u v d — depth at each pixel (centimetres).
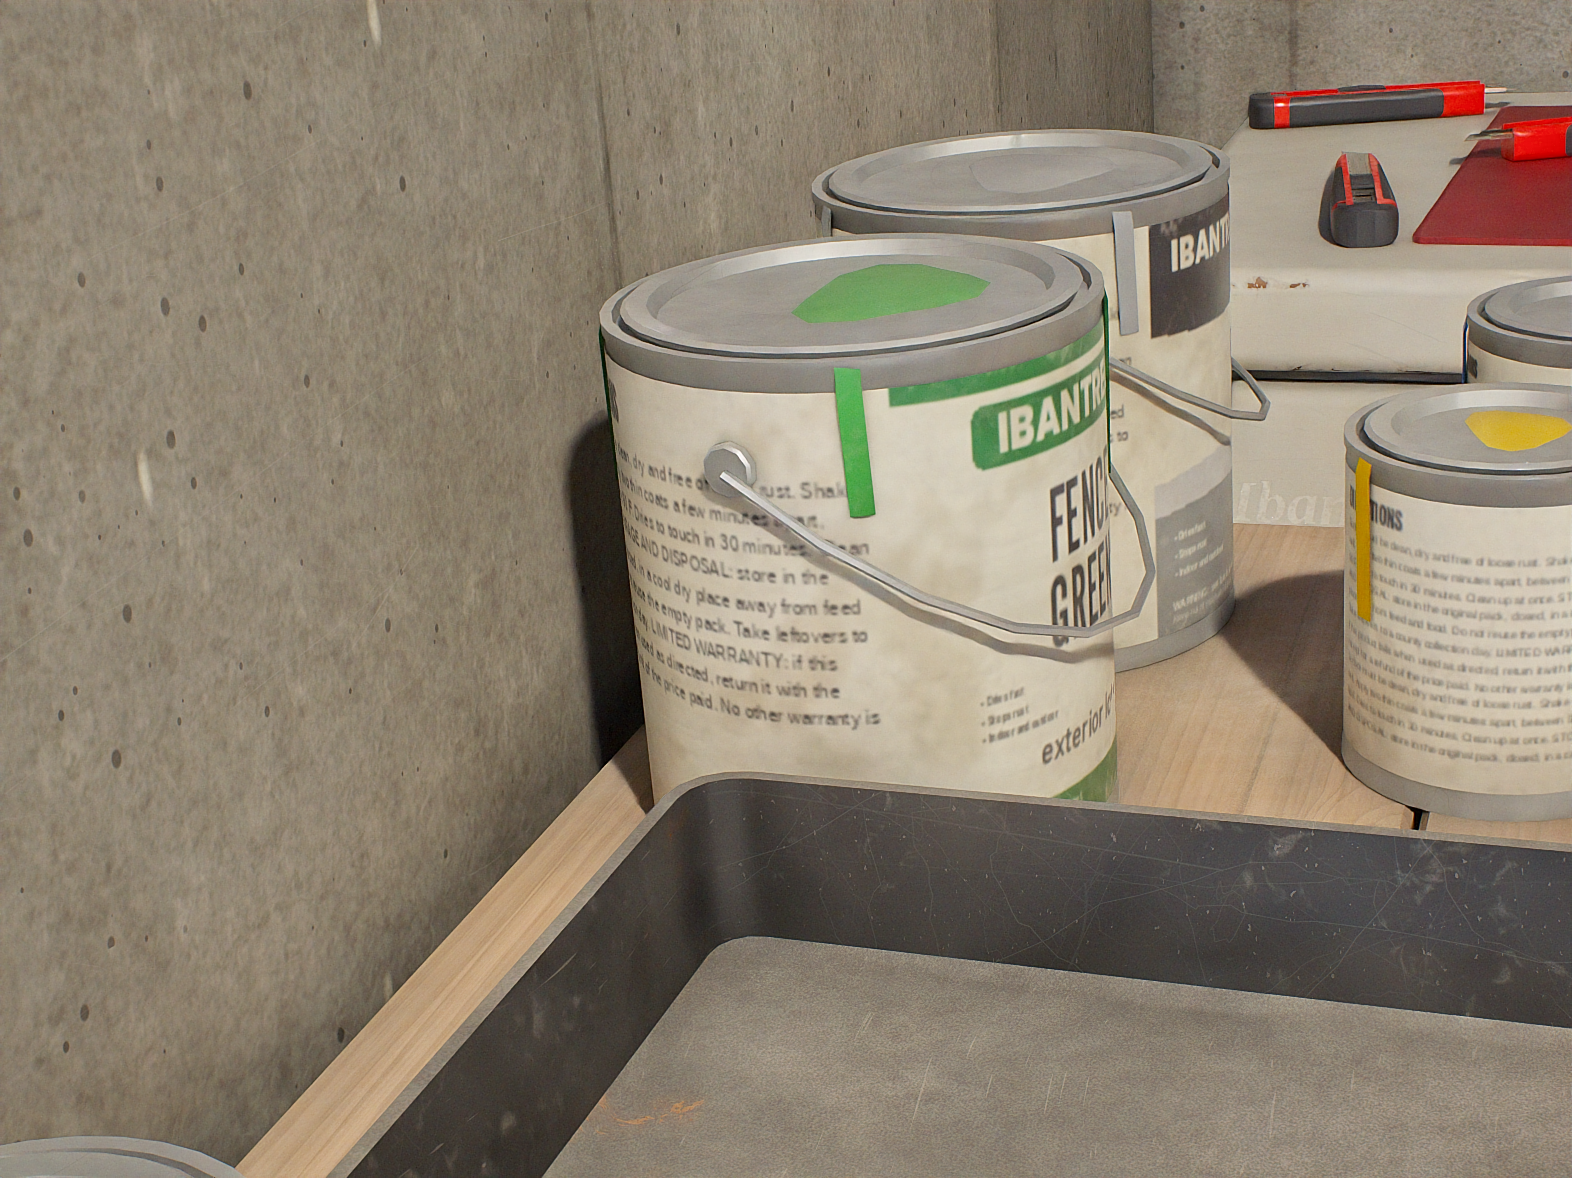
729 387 73.1
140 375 64.6
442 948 78.5
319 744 74.5
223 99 67.7
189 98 66.1
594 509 93.5
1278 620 99.3
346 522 75.4
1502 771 80.4
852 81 121.2
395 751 79.1
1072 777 79.9
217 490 68.4
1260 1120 65.1
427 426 80.1
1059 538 76.6
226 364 68.5
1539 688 79.1
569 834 85.6
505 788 87.2
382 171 76.4
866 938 74.8
